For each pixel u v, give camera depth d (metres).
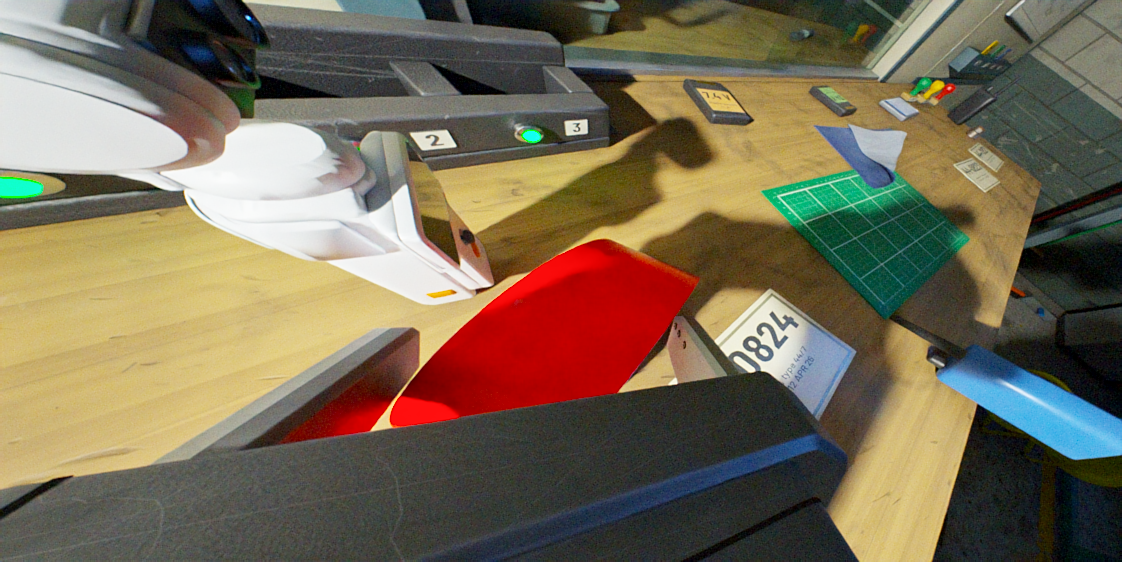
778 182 0.362
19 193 0.110
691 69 0.413
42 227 0.126
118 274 0.128
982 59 1.088
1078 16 1.579
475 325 0.087
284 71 0.162
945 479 0.230
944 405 0.271
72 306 0.119
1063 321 2.228
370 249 0.100
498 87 0.231
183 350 0.123
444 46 0.191
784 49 0.650
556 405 0.053
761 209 0.321
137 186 0.131
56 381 0.109
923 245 0.412
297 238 0.085
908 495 0.212
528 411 0.051
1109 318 1.993
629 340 0.100
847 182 0.425
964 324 0.353
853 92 0.677
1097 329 1.967
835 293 0.295
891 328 0.299
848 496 0.195
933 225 0.458
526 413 0.050
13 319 0.112
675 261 0.242
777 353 0.231
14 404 0.103
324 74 0.172
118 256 0.130
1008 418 0.252
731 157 0.352
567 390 0.090
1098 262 2.125
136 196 0.134
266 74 0.160
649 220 0.254
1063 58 1.691
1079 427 0.217
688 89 0.380
